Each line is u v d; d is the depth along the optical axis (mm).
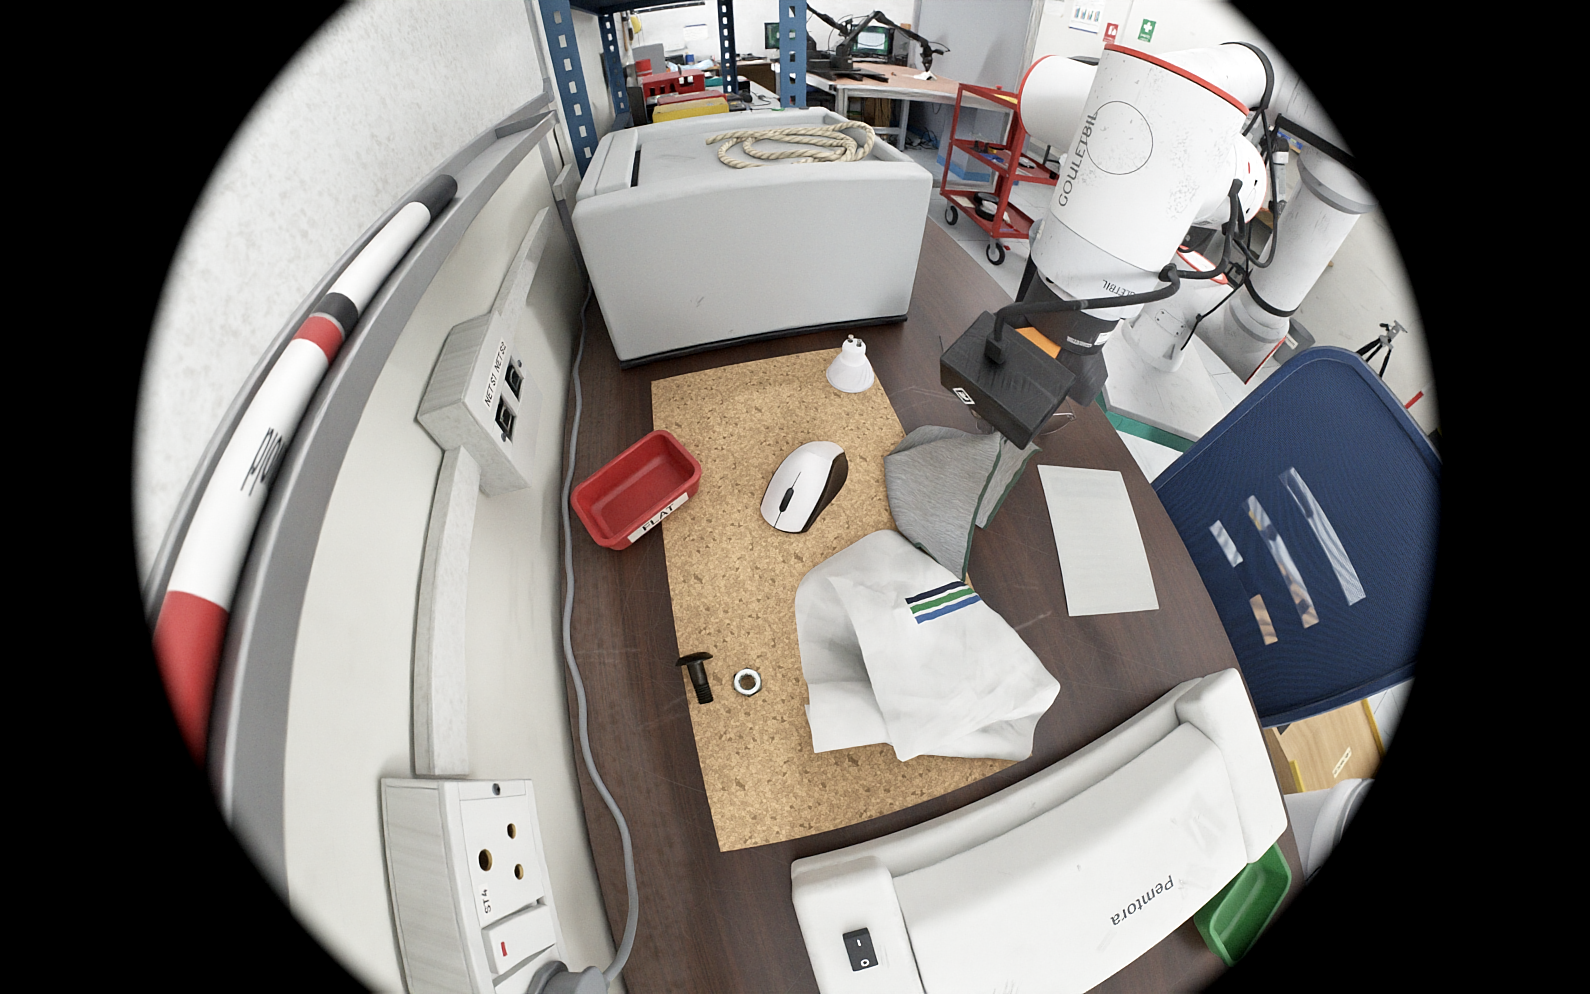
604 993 98
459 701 159
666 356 469
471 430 209
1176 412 590
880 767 265
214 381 61
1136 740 227
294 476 57
